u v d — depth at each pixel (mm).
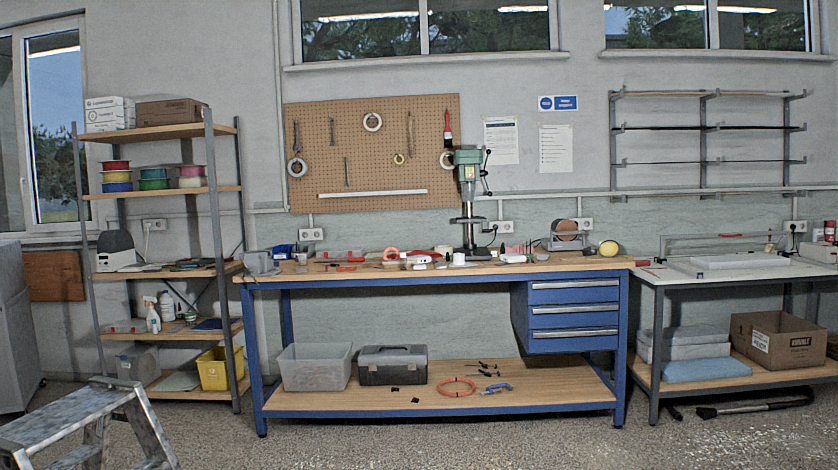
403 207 2935
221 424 2591
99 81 2918
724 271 2364
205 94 2908
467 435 2411
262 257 2230
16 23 2922
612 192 2887
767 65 2767
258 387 2406
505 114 2867
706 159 2856
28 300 2972
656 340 2307
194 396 2720
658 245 2933
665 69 2798
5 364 2472
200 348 3120
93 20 2868
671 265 2517
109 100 2564
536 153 2889
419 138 2880
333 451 2303
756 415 2357
